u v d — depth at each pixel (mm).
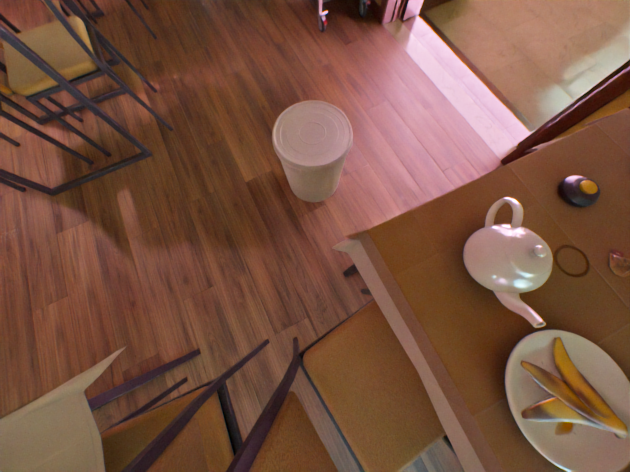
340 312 1092
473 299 382
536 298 381
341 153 884
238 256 1181
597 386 333
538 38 1586
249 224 1231
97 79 1559
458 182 1278
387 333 640
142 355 1055
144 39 1663
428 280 393
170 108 1473
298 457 358
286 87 1504
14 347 1076
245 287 1135
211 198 1281
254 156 1355
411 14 1646
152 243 1211
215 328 1082
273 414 387
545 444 310
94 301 1130
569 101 1424
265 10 1728
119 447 576
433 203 434
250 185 1299
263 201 1269
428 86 1482
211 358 1045
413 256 406
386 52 1577
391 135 1378
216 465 561
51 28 1036
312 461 382
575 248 403
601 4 1672
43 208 1284
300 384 1008
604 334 363
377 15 1656
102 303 1127
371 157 1336
